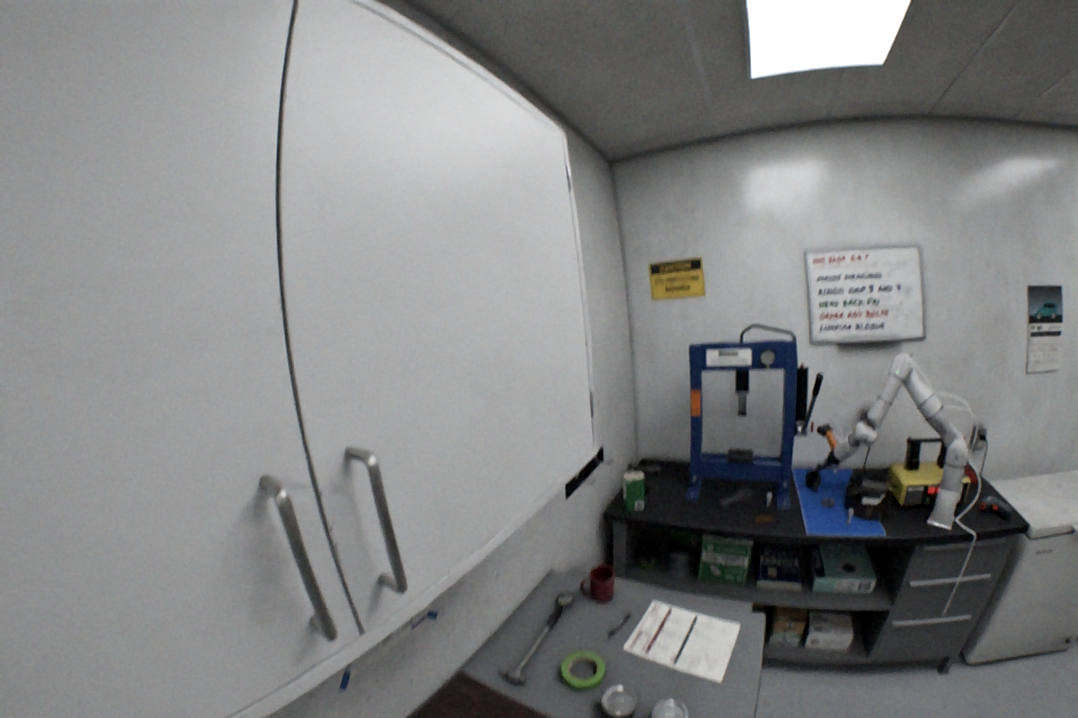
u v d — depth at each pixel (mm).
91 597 100
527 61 1009
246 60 185
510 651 825
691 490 1575
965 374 972
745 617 777
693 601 930
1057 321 536
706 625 793
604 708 572
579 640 838
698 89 1154
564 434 587
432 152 355
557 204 598
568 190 640
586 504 1464
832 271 1353
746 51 853
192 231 175
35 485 87
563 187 623
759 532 1145
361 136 281
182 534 161
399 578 261
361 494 278
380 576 282
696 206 1699
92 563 107
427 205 351
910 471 985
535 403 513
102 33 88
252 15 178
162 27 123
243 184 201
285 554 217
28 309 91
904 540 796
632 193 1884
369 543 279
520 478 476
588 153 1652
